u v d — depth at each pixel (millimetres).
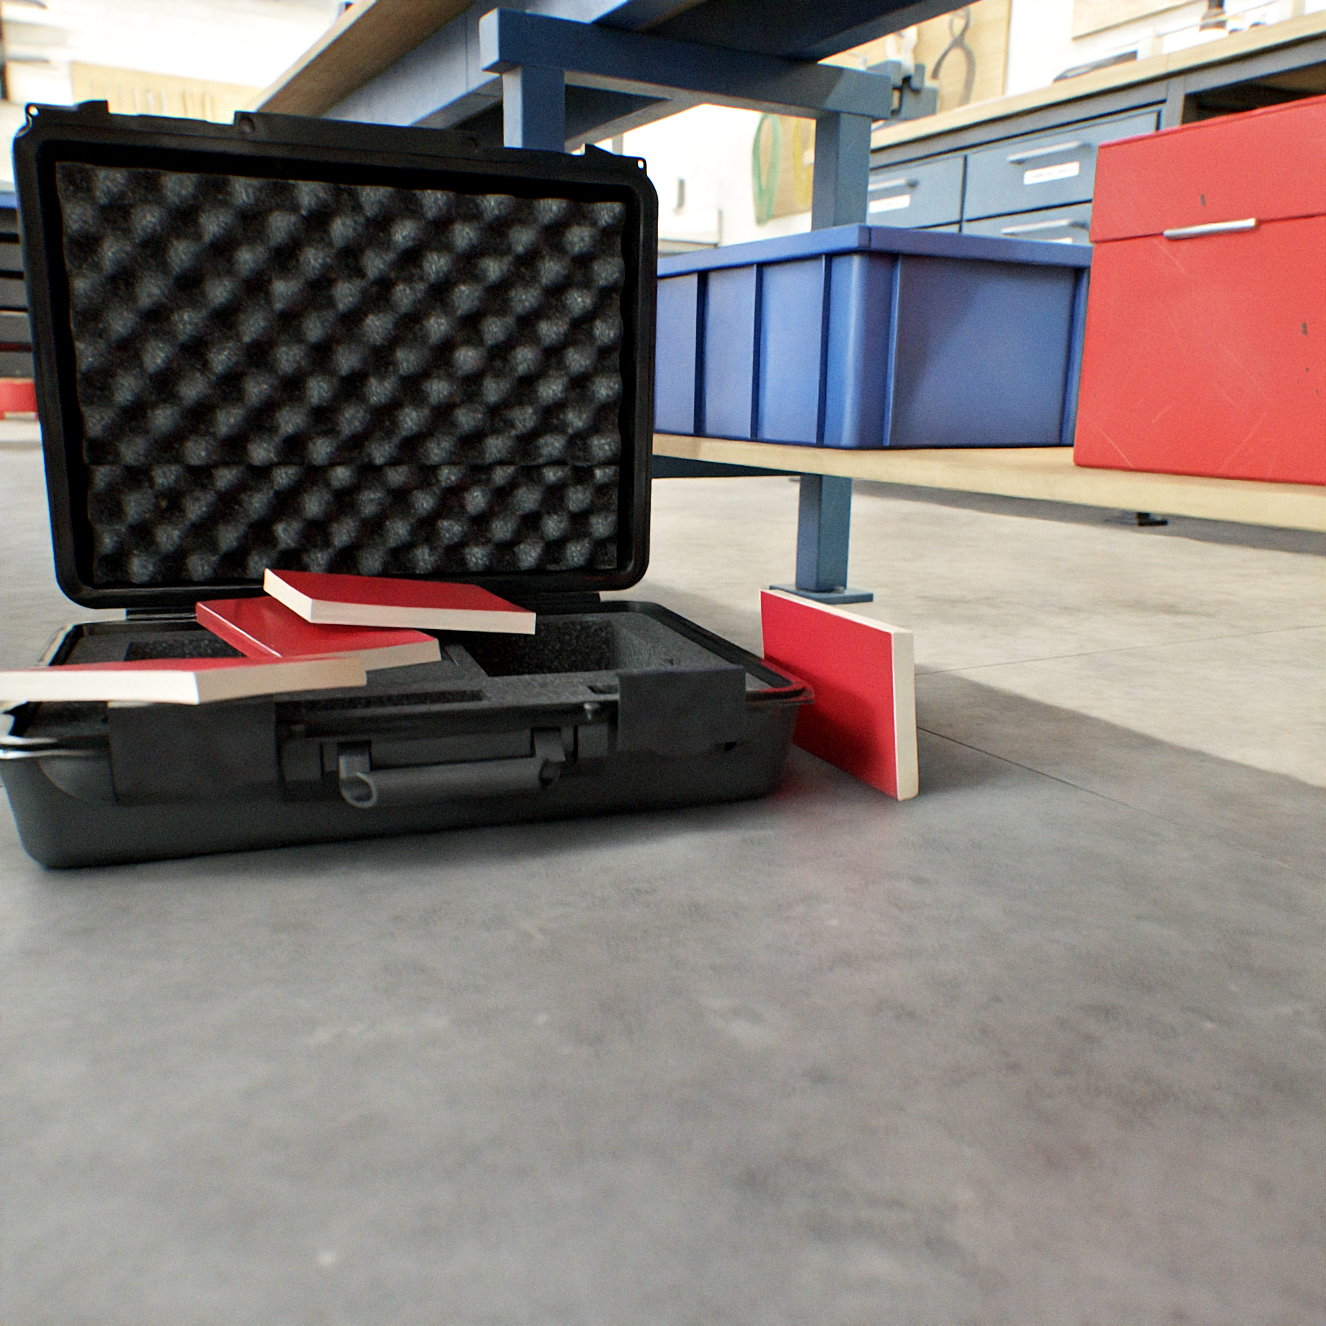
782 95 1402
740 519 2542
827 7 1321
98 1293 368
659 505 2810
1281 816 800
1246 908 656
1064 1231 401
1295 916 647
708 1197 414
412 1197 411
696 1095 472
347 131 944
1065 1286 377
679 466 1436
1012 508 2887
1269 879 696
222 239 943
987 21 3778
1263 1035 527
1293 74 2387
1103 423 792
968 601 1596
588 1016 529
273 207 960
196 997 541
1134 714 1047
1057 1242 396
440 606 928
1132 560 2017
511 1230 396
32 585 1581
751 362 1079
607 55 1295
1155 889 678
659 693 718
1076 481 738
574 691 802
